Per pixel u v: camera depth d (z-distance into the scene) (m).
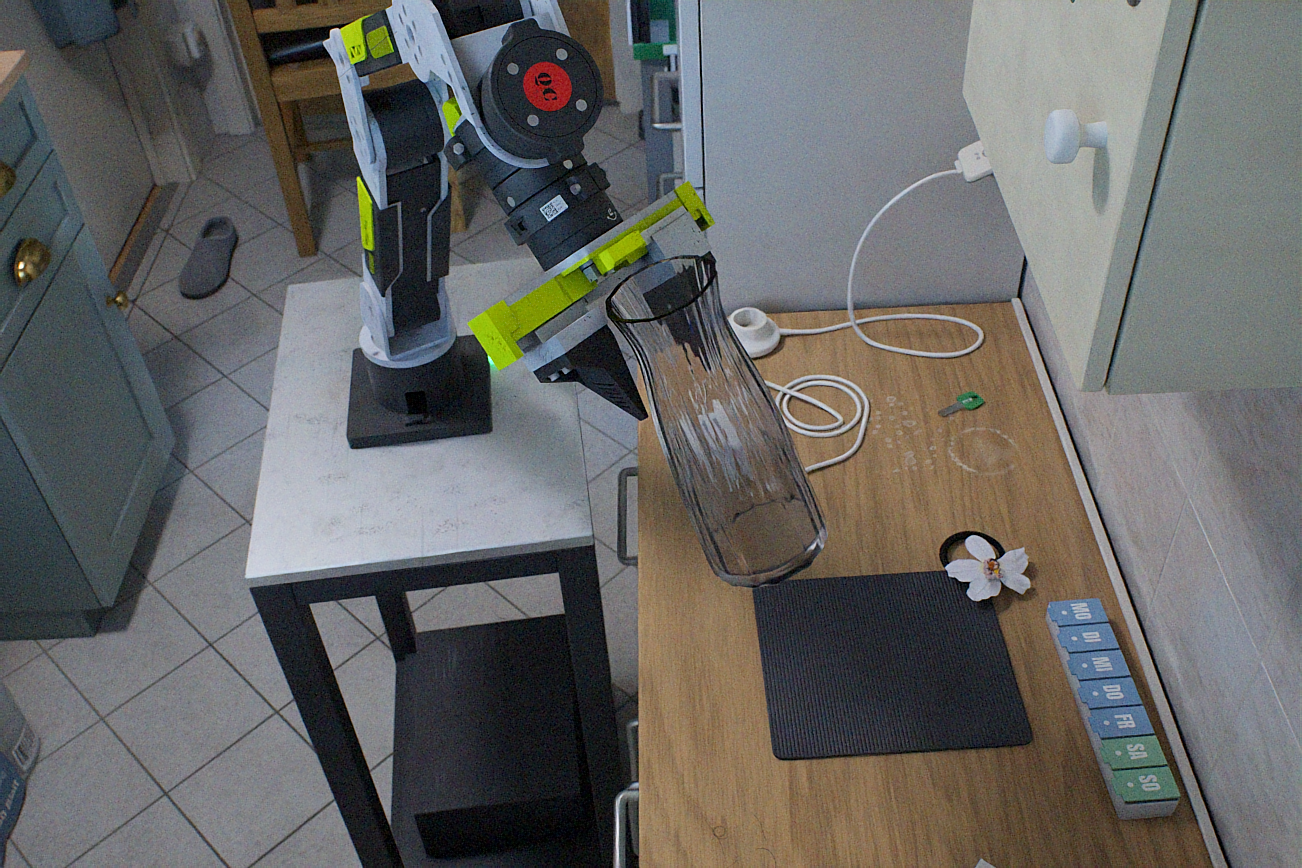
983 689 1.035
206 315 2.905
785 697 1.040
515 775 1.614
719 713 1.036
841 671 1.056
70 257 2.080
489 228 3.101
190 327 2.875
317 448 1.270
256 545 1.178
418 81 0.971
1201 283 0.686
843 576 1.134
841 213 1.343
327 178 3.314
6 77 1.880
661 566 1.155
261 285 2.980
